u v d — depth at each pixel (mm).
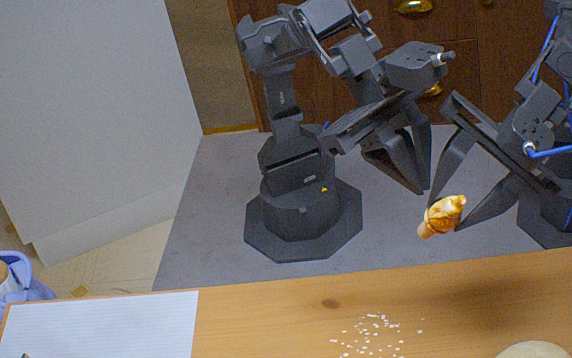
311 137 1448
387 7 2115
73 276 2619
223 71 3273
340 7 906
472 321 1136
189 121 2551
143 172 2595
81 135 2448
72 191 2543
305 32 914
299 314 1202
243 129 2988
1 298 1844
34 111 2350
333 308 1199
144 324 1239
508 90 2266
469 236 1458
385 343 1138
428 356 1109
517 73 2229
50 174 2483
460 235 1464
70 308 1287
